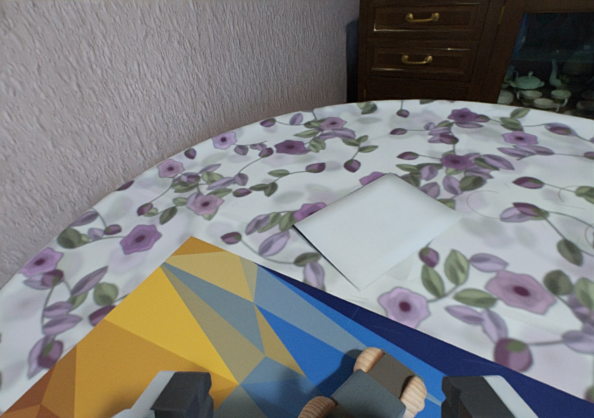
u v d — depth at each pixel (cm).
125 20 60.6
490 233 44.5
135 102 66.5
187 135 80.4
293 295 40.4
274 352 35.1
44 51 51.2
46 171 55.8
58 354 38.5
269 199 56.4
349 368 32.9
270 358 34.7
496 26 100.9
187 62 74.9
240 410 31.2
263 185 59.8
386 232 46.3
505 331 34.1
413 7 109.8
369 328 35.9
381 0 112.8
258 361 34.6
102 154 63.4
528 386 29.8
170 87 72.7
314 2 114.4
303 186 58.1
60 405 33.6
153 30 65.8
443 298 37.9
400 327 35.6
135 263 48.5
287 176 61.1
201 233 51.8
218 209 56.0
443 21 107.4
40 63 51.2
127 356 36.9
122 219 57.1
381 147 64.9
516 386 29.9
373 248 44.3
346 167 61.0
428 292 38.7
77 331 40.6
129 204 60.2
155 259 48.6
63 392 34.6
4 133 49.5
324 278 42.2
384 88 131.2
